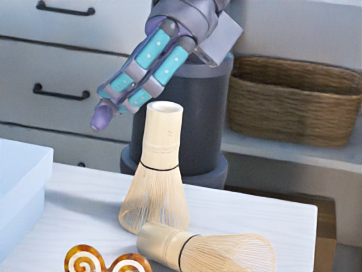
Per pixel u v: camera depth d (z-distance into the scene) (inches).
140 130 41.79
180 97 40.24
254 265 27.43
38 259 28.40
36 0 75.06
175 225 30.55
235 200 33.90
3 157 29.34
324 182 92.44
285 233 31.75
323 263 83.14
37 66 77.11
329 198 92.95
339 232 94.07
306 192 93.18
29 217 29.80
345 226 93.71
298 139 79.47
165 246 27.76
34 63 77.07
